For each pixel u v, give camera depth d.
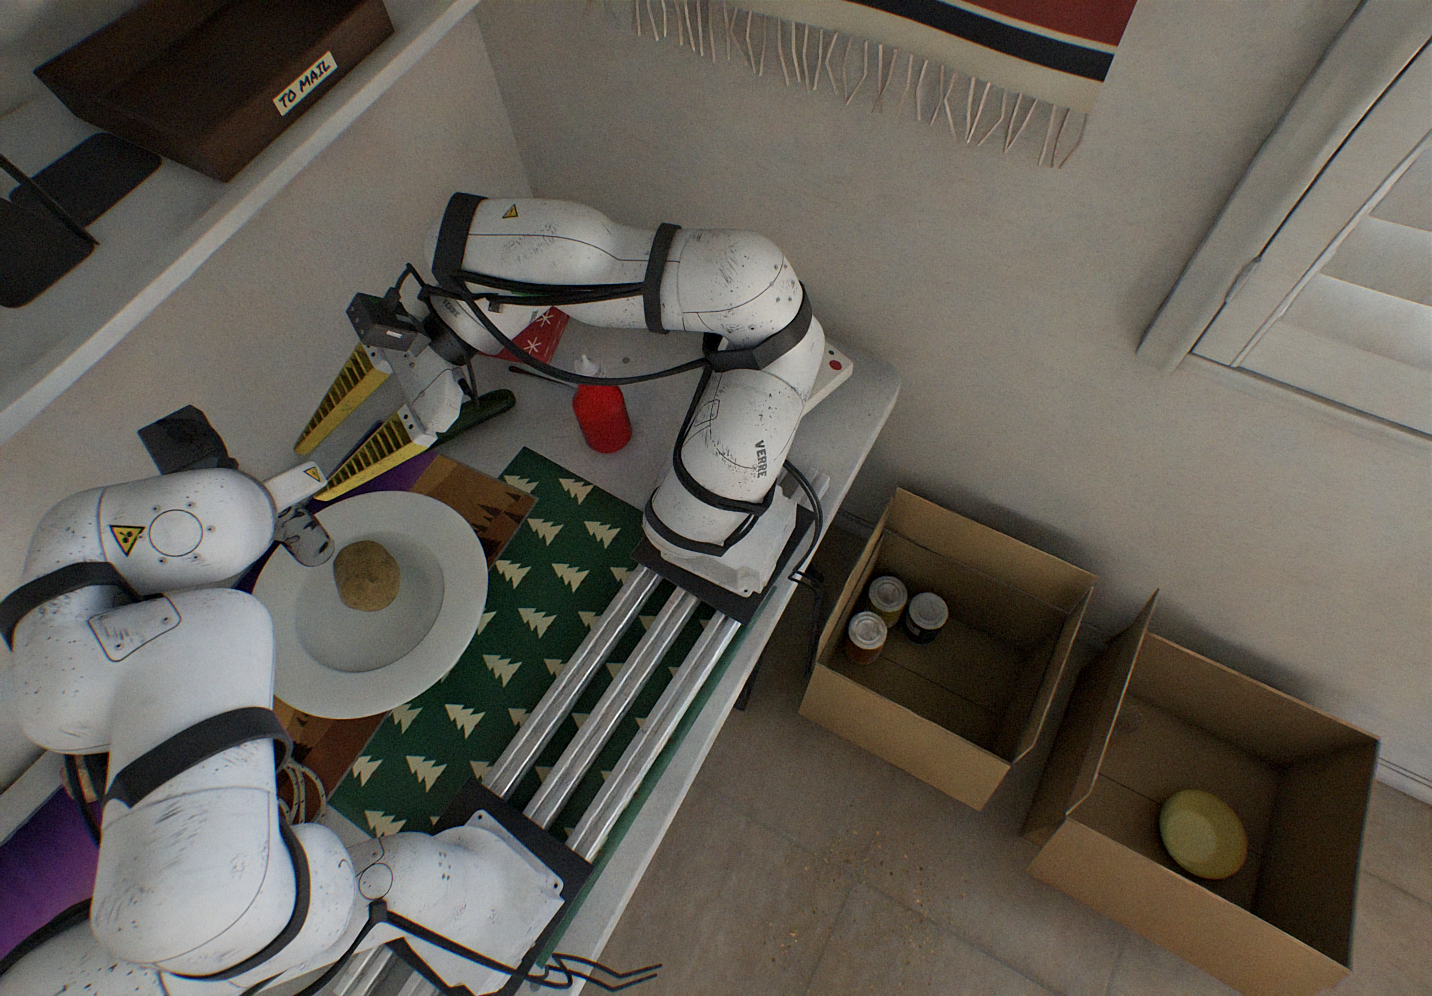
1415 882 1.607
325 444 1.262
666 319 0.675
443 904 0.725
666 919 1.611
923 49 0.901
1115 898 1.436
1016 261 1.087
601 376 1.109
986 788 1.518
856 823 1.675
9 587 0.959
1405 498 1.088
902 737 1.550
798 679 1.811
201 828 0.449
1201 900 1.351
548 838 0.962
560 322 1.288
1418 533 1.126
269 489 0.681
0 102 0.777
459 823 0.973
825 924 1.597
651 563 1.113
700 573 1.097
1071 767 1.506
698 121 1.164
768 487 0.692
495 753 1.044
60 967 0.497
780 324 0.664
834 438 1.235
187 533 0.544
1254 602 1.424
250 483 0.617
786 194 1.192
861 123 1.033
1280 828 1.601
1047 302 1.117
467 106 1.274
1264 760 1.701
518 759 1.009
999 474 1.489
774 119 1.095
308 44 0.792
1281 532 1.252
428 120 1.216
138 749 0.468
